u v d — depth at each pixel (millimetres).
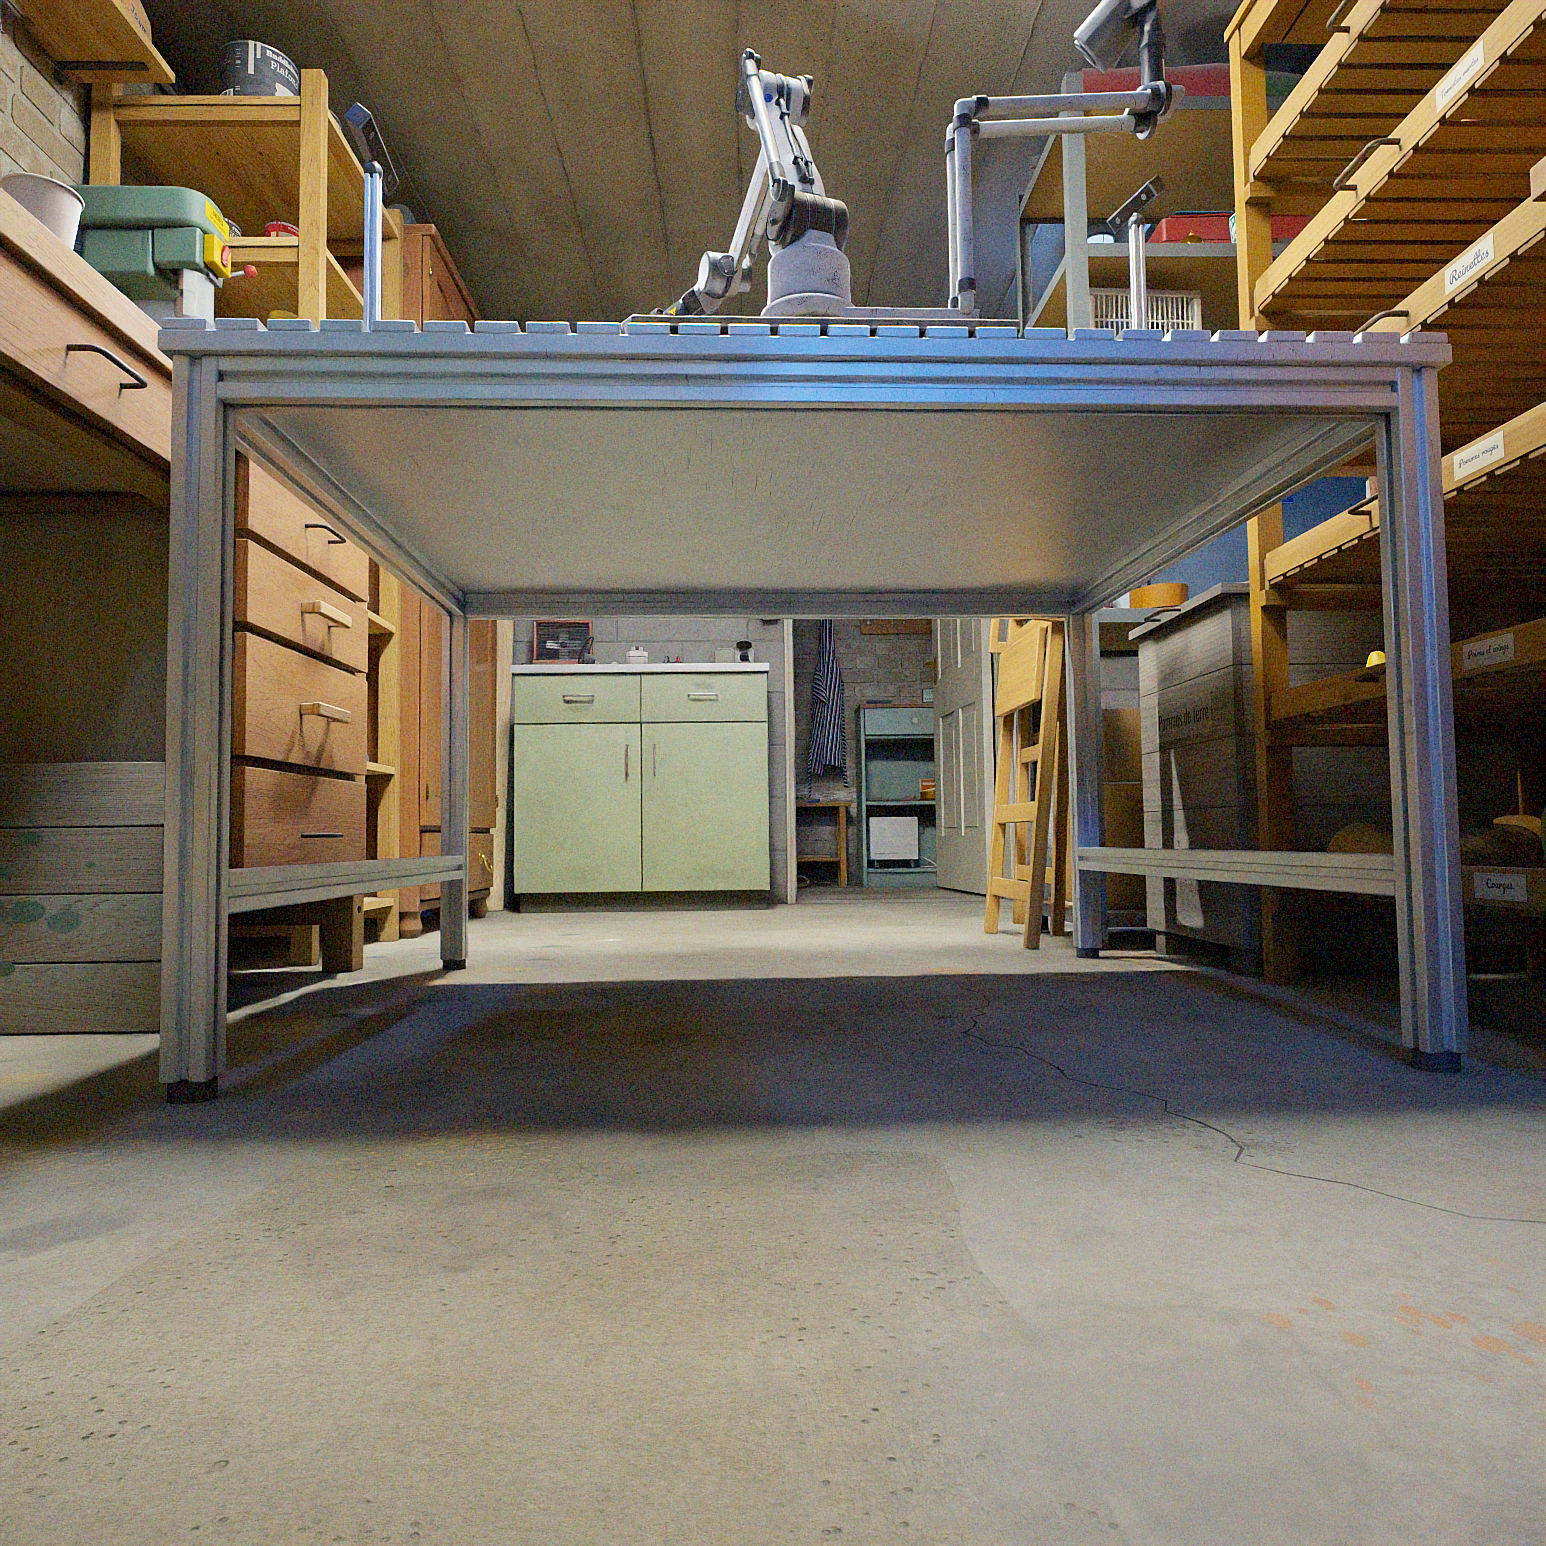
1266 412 1163
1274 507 1796
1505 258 1215
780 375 1111
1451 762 1123
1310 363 1136
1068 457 1410
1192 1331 540
